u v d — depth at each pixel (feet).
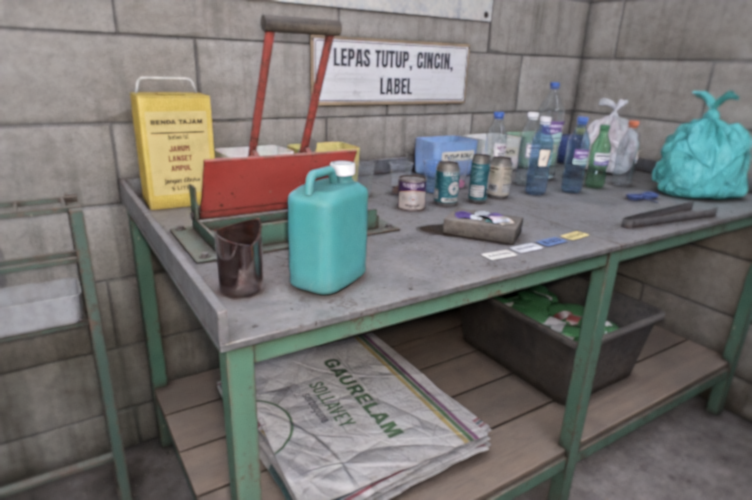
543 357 5.131
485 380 5.475
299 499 3.617
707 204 5.091
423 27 5.675
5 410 4.612
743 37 5.550
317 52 5.080
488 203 4.820
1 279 4.295
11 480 4.832
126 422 5.264
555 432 4.737
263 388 4.786
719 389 6.130
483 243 3.742
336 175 2.813
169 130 4.100
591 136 6.362
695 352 6.179
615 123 6.231
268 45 3.086
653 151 6.566
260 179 3.682
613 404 5.163
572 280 6.244
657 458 5.504
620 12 6.634
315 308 2.677
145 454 5.291
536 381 5.319
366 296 2.834
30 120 4.053
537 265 3.368
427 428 4.351
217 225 3.756
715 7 5.725
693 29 5.947
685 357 6.062
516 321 5.321
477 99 6.402
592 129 6.431
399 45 5.541
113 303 4.829
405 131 5.984
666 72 6.279
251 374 2.476
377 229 3.896
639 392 5.371
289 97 5.111
